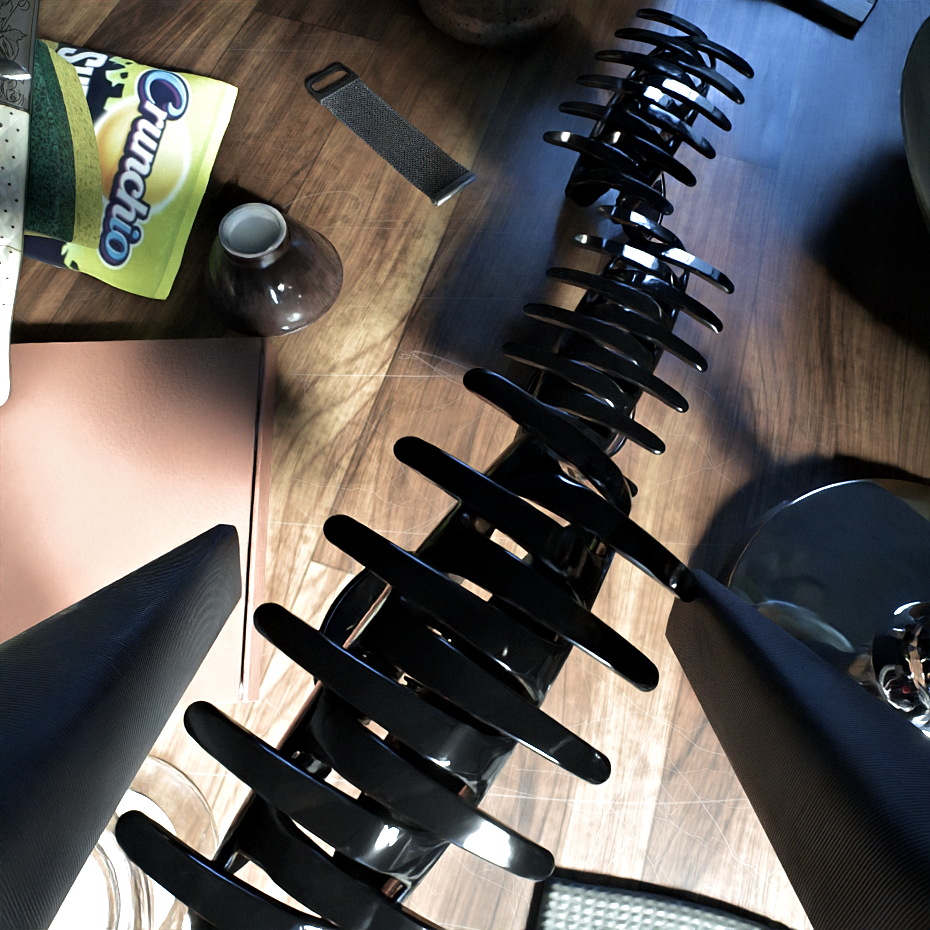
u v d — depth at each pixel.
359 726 0.086
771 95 0.306
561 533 0.096
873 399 0.253
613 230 0.274
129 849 0.080
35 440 0.215
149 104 0.241
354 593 0.143
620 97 0.233
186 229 0.248
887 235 0.281
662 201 0.205
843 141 0.299
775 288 0.268
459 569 0.093
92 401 0.221
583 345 0.184
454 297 0.259
